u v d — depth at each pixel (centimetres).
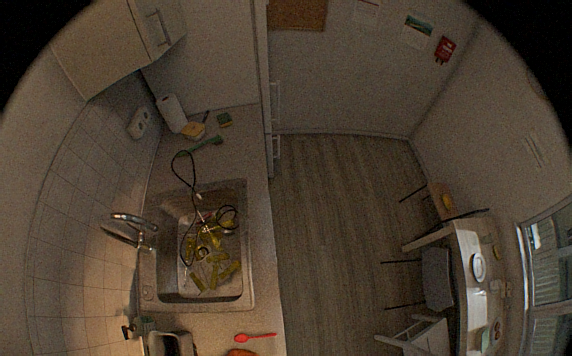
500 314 72.5
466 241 88.3
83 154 35.4
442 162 149.8
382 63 98.3
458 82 77.0
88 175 39.9
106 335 41.9
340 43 86.2
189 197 79.1
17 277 11.5
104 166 47.6
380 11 44.9
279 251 163.1
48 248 24.2
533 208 44.2
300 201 174.6
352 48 89.3
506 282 72.0
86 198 40.3
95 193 44.6
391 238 165.6
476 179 107.3
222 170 79.4
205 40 46.8
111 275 51.8
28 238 16.7
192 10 27.7
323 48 93.1
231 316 64.4
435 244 163.8
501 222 84.7
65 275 30.0
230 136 84.8
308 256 161.9
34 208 18.5
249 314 64.6
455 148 123.7
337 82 128.0
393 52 83.0
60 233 29.2
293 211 172.1
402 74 104.3
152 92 66.4
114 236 49.0
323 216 170.9
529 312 46.9
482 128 78.2
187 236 89.6
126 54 21.5
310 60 105.9
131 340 54.3
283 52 97.9
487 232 90.0
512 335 57.1
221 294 82.8
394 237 165.8
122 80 42.2
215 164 80.4
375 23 58.7
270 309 65.1
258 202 75.2
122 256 59.6
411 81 109.2
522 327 46.6
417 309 147.7
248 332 63.0
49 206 24.2
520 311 54.9
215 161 80.8
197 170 79.8
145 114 64.3
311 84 131.8
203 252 87.2
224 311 64.5
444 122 125.0
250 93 85.0
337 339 143.9
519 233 65.0
